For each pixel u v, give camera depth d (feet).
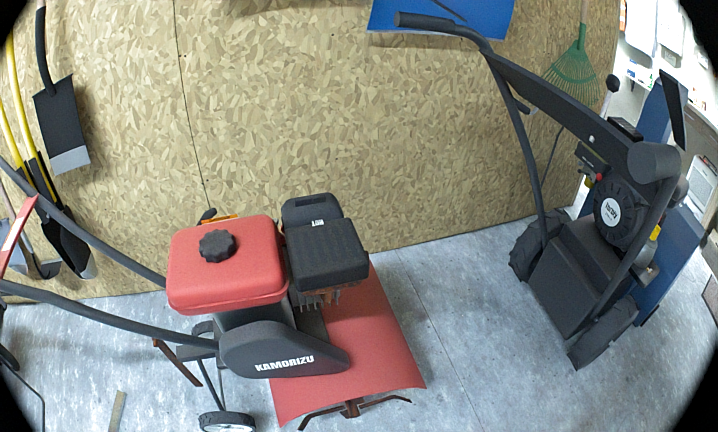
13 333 2.657
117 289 3.697
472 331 3.664
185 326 3.604
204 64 2.504
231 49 2.504
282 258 1.826
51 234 2.465
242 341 1.664
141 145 2.736
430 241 4.822
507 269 4.386
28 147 1.833
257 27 2.451
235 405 2.906
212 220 1.910
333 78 2.962
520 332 3.589
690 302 3.296
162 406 2.721
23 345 2.599
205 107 2.757
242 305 1.646
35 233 2.690
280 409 2.215
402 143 3.624
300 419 2.858
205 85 2.629
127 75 2.267
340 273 1.643
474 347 3.493
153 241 3.445
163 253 3.592
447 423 2.795
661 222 2.491
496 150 4.065
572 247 3.065
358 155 3.568
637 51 6.292
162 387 2.910
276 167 3.379
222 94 2.738
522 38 3.107
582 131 1.574
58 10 1.456
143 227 3.289
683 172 5.687
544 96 1.686
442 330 3.700
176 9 2.083
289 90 2.917
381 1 2.374
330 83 2.986
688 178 4.691
